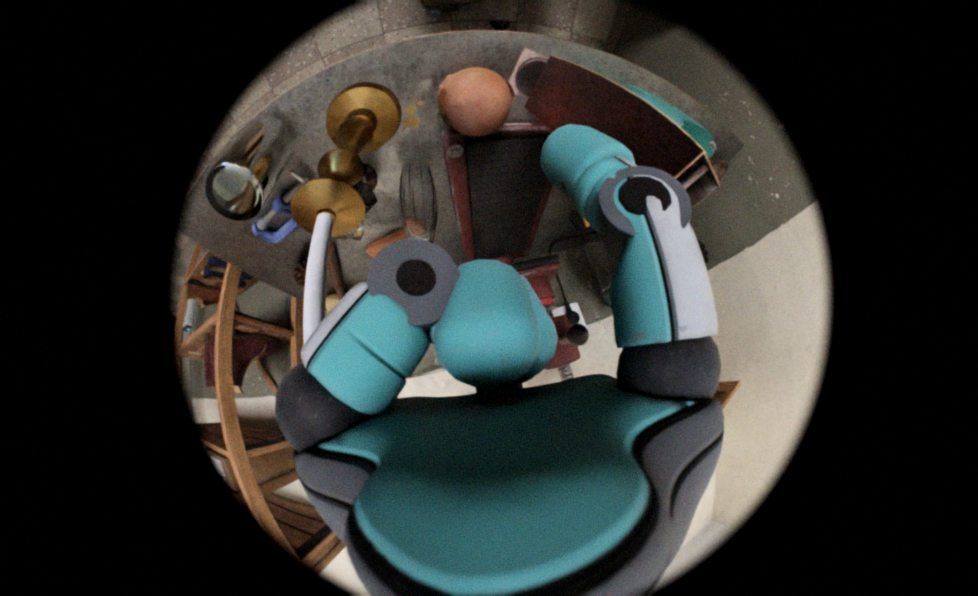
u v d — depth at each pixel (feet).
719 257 1.424
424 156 0.702
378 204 0.847
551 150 0.176
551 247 1.805
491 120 0.449
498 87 0.365
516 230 1.296
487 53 0.344
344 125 0.329
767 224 0.725
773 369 0.762
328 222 0.271
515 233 1.323
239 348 0.791
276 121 0.220
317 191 0.232
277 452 0.742
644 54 0.885
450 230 1.262
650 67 0.976
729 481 0.881
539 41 0.309
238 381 0.683
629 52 1.022
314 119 0.325
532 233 1.469
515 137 0.650
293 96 0.199
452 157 0.694
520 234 1.356
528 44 0.321
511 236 1.348
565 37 1.164
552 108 0.359
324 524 0.662
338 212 0.292
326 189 0.240
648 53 0.830
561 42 0.309
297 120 0.284
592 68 0.408
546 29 1.057
